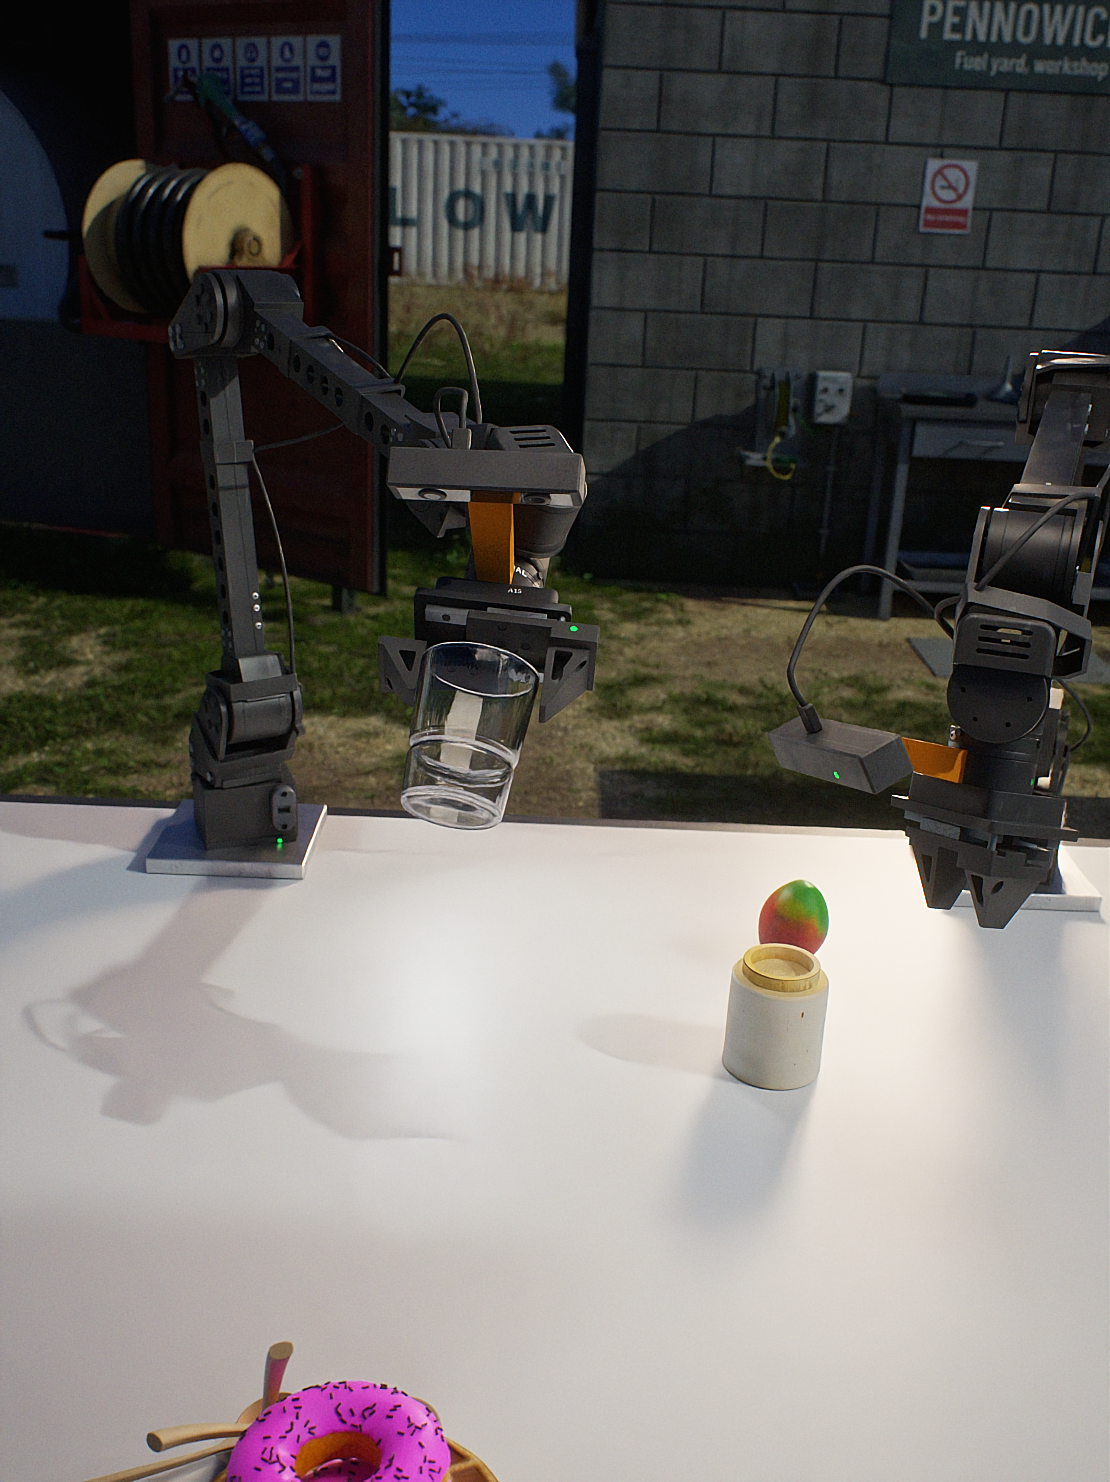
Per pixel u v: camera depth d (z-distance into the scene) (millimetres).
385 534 5301
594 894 1522
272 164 4994
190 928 1411
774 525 6335
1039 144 5807
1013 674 871
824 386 6059
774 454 6022
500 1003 1306
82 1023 1243
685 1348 919
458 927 1439
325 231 5076
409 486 939
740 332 6061
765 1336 932
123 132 7753
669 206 5896
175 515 5864
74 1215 1011
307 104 4977
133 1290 945
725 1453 843
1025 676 869
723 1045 1257
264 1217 1018
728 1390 888
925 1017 1317
